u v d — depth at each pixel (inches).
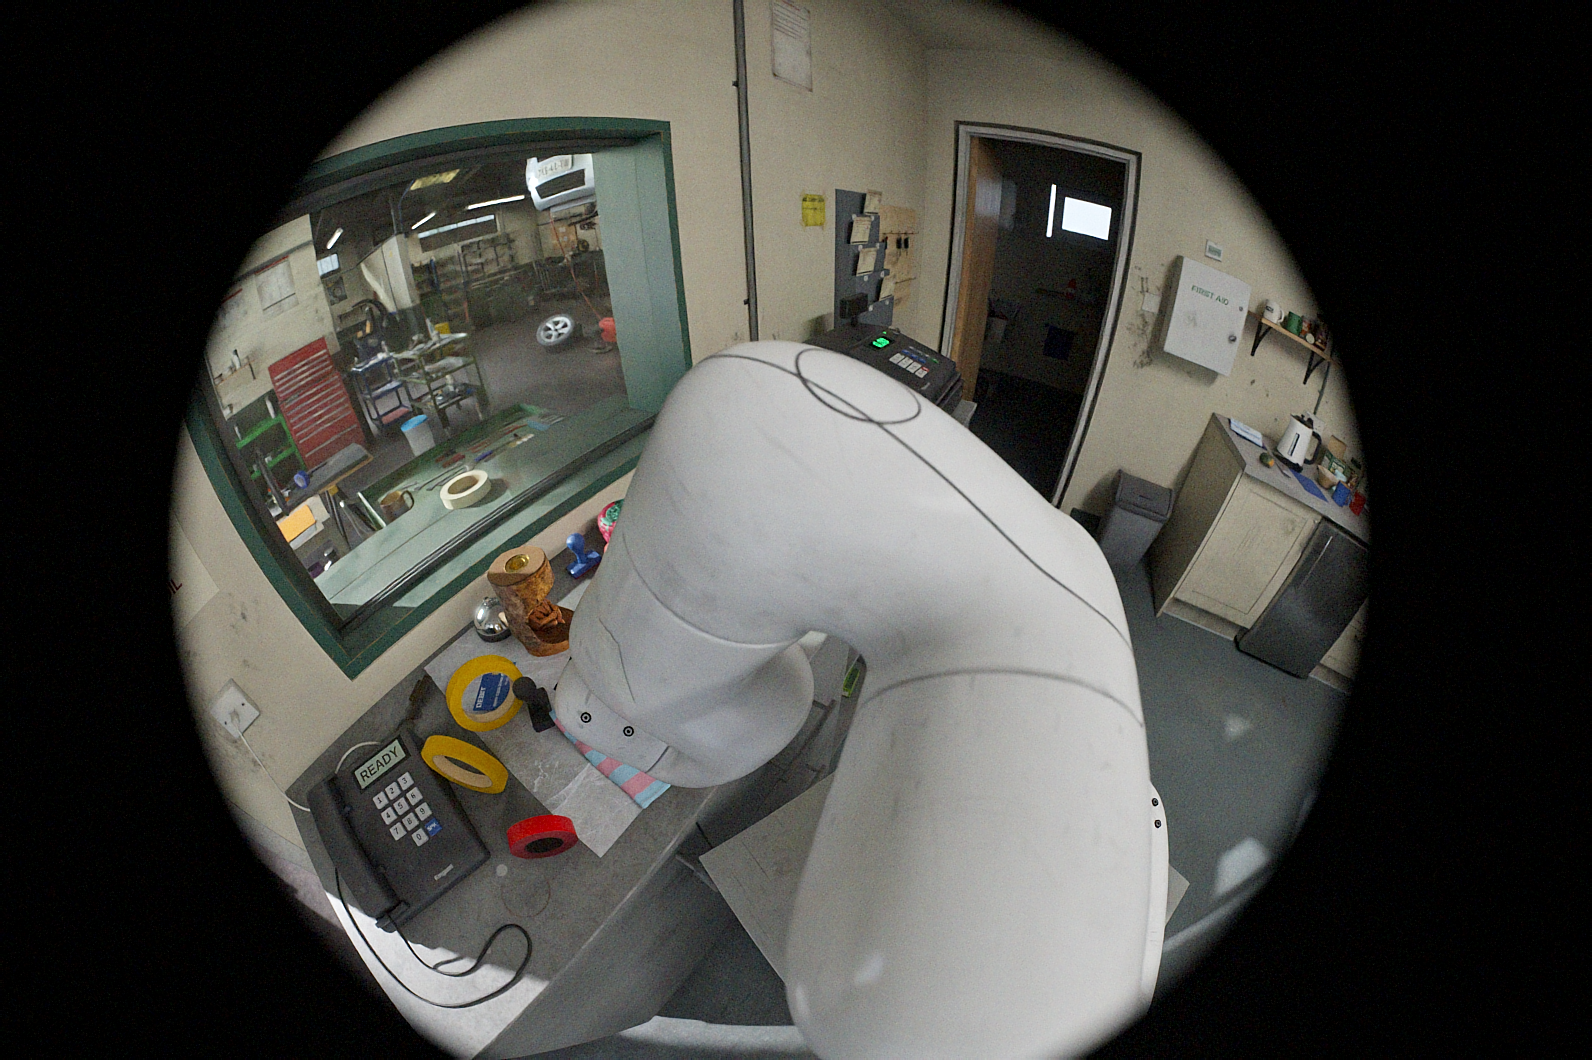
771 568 4.05
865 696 4.38
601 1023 19.34
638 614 5.41
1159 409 68.74
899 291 72.97
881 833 2.79
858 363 4.48
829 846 3.11
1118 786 2.48
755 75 28.38
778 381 3.87
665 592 4.81
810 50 31.26
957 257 75.73
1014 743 2.81
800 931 2.72
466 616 27.51
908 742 3.28
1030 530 3.93
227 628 12.88
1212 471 58.94
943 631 3.96
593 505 34.78
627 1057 27.65
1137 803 2.45
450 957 11.88
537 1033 12.79
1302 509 42.56
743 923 14.13
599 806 18.37
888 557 3.85
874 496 3.70
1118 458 79.34
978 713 3.12
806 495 3.71
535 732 21.20
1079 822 2.28
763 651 5.49
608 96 20.24
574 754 20.36
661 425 4.25
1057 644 3.39
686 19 19.97
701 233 33.05
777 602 4.37
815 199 43.86
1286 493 43.00
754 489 3.76
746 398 3.83
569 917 14.39
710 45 23.15
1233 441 51.77
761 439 3.73
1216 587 59.75
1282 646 52.40
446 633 26.38
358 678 21.02
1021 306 136.61
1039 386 155.27
